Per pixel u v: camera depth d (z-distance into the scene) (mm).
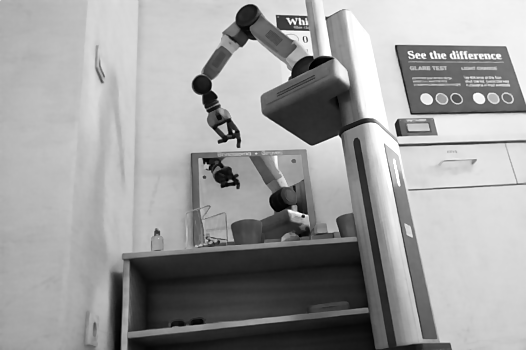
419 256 1239
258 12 1669
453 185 1573
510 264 1492
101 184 1380
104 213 1396
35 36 1269
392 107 2238
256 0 2359
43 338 987
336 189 2019
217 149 2000
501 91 2375
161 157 1944
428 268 1441
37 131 1164
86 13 1325
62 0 1328
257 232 1579
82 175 1199
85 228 1200
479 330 1390
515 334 1404
